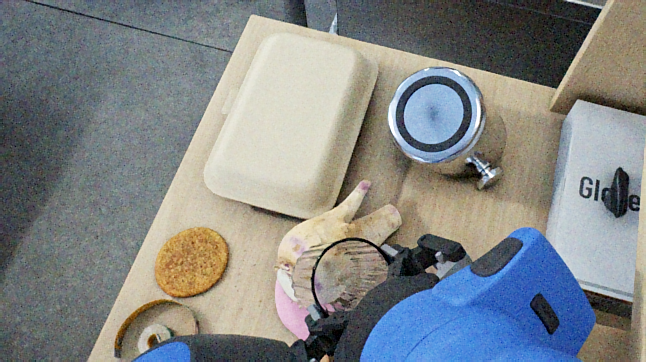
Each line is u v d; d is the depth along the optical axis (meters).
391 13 1.227
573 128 0.700
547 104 0.784
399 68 0.802
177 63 1.848
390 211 0.672
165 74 1.828
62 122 1.742
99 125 1.741
